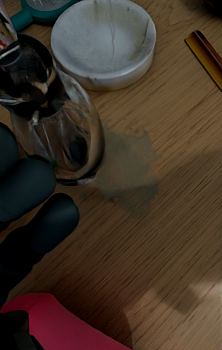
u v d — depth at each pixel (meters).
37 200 0.053
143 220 0.167
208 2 0.216
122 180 0.177
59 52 0.189
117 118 0.192
